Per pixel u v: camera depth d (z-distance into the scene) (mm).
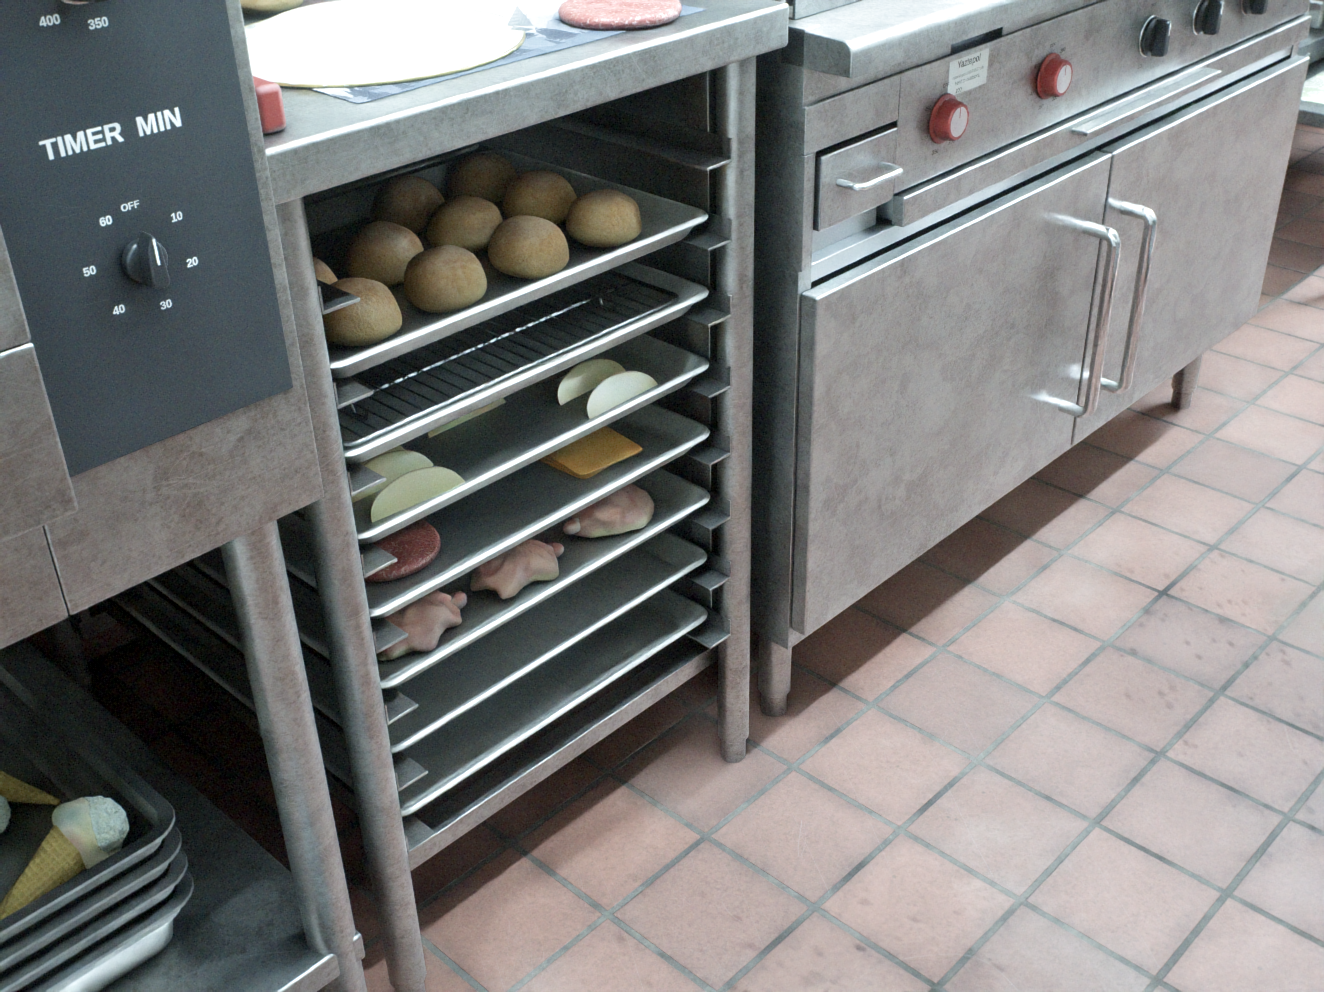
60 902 1151
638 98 1511
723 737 1737
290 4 1294
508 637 1515
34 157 795
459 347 1384
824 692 1867
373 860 1341
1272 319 2815
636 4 1247
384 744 1278
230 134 878
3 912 1179
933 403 1702
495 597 1440
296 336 969
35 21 771
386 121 1022
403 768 1348
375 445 1179
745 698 1706
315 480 1024
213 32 847
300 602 1311
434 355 1370
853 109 1415
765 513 1629
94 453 885
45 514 829
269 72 1107
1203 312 2228
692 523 1619
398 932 1388
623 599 1569
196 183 872
